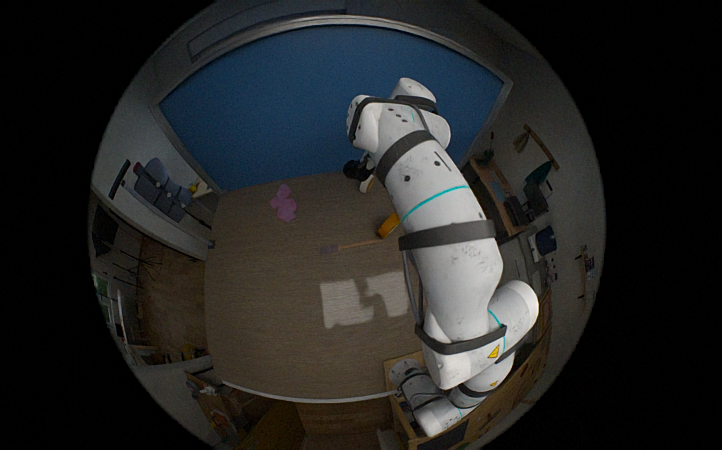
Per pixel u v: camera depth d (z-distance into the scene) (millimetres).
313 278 695
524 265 714
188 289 1333
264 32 177
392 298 655
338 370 507
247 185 924
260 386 425
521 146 779
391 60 366
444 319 122
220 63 224
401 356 521
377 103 189
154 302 1075
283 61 329
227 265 703
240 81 342
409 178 158
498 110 440
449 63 321
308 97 504
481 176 1137
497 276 97
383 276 700
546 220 654
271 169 850
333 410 852
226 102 400
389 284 683
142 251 1446
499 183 1104
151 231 581
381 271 710
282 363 507
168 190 598
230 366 451
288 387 445
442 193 133
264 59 295
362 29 241
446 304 119
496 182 1101
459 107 534
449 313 117
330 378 486
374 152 210
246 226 806
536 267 633
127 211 303
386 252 750
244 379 428
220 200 891
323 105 552
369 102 183
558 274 435
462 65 306
